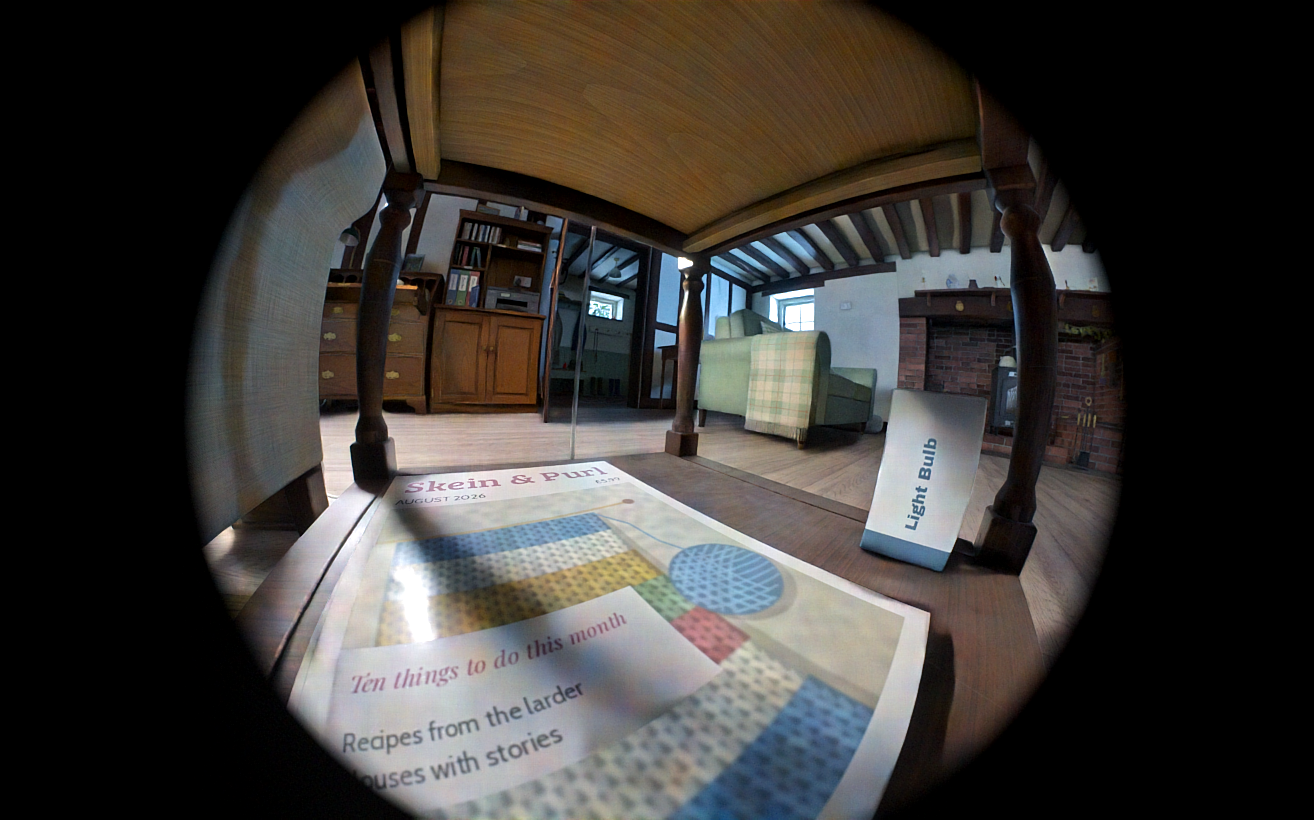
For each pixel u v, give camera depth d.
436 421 1.313
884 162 0.144
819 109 0.121
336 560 0.085
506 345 1.818
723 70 0.106
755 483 0.310
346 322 1.098
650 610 0.095
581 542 0.140
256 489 0.102
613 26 0.074
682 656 0.073
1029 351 0.094
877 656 0.061
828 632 0.078
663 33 0.080
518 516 0.158
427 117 0.105
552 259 2.309
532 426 1.459
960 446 0.113
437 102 0.101
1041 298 0.078
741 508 0.238
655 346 3.130
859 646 0.067
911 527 0.134
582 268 4.427
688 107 0.146
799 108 0.126
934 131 0.091
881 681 0.050
